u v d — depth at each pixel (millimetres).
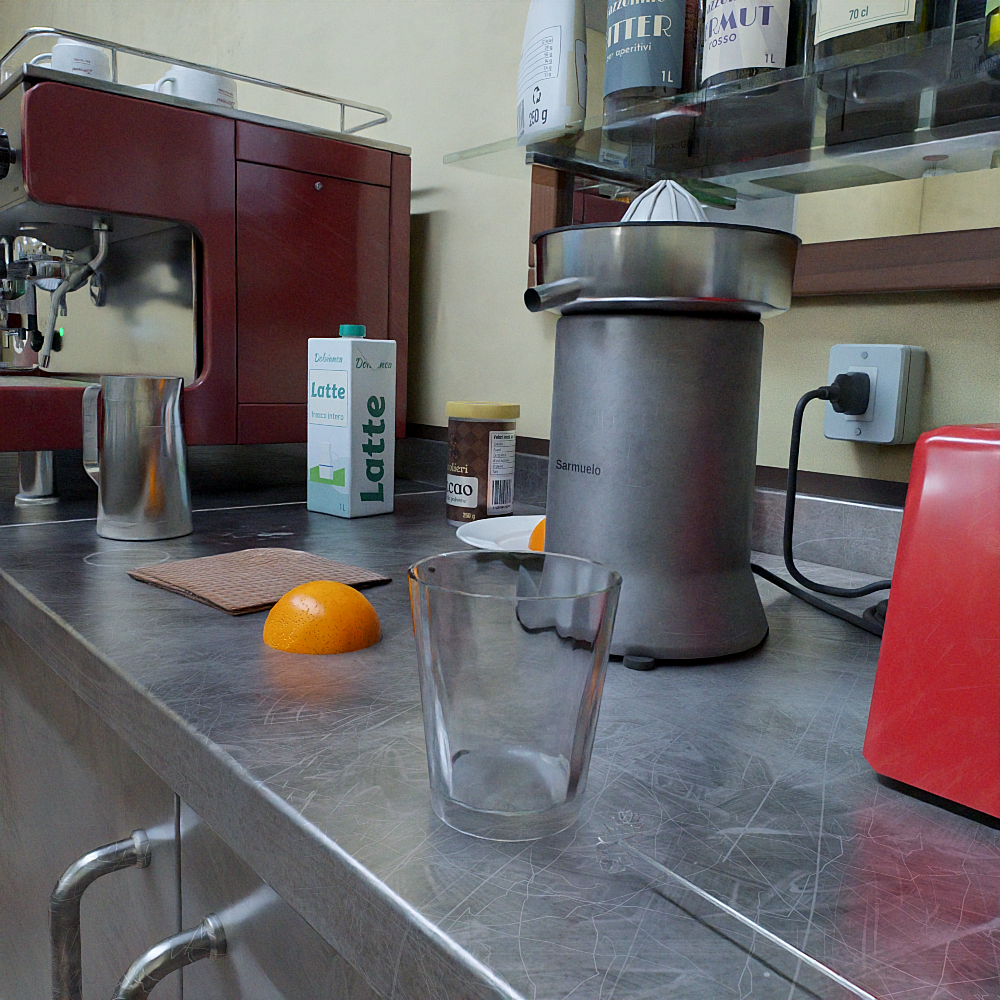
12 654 765
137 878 546
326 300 1152
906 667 372
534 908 284
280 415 1129
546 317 1104
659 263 489
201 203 1032
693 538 524
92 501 1028
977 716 350
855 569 792
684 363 510
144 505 816
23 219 1075
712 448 520
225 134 1040
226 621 581
